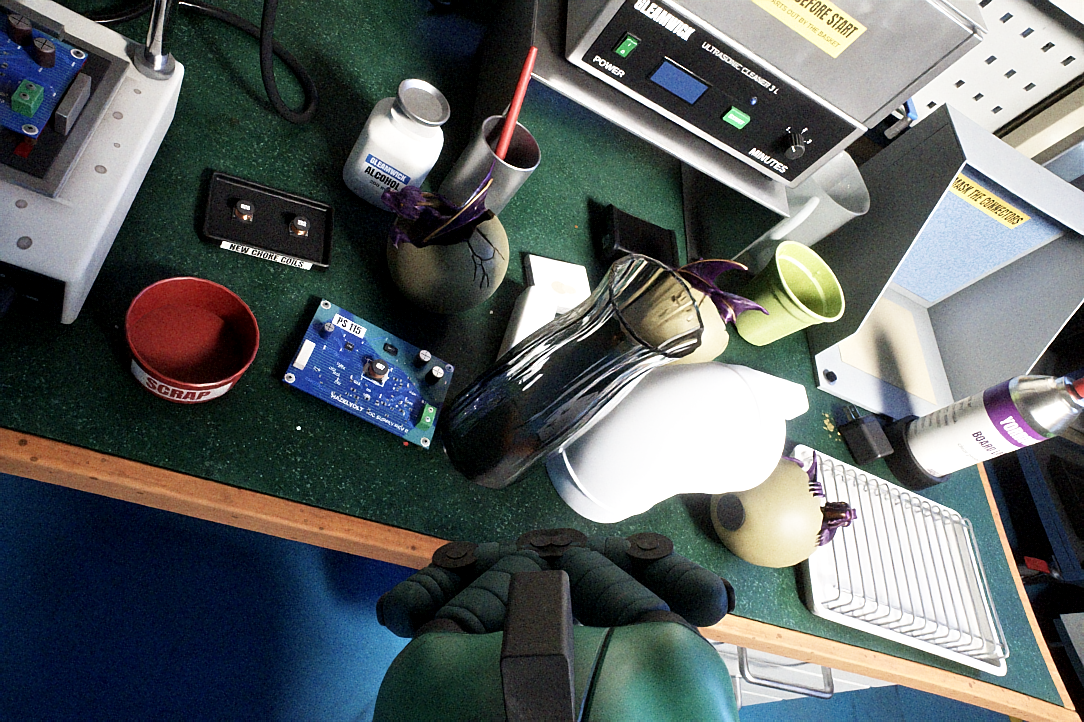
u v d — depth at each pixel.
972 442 0.763
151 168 0.526
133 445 0.437
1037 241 0.916
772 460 0.552
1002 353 0.924
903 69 0.610
